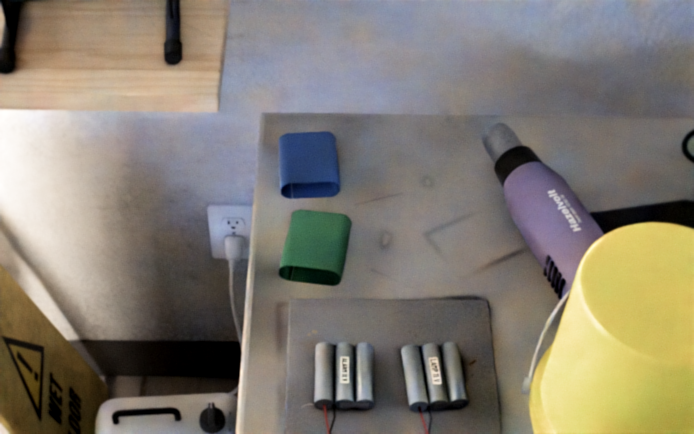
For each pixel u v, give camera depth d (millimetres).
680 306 936
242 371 1132
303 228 1224
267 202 1280
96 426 1729
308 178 1271
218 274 1837
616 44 1494
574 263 1145
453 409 1102
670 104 1569
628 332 918
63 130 1609
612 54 1506
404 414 1097
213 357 1996
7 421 1584
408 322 1169
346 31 1480
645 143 1349
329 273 1214
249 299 1190
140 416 1724
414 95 1559
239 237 1757
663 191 1299
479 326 1167
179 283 1853
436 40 1490
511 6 1450
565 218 1175
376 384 1120
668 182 1308
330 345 1129
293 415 1095
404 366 1119
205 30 1255
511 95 1559
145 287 1861
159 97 1189
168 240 1777
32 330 1755
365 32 1481
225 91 1555
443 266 1222
